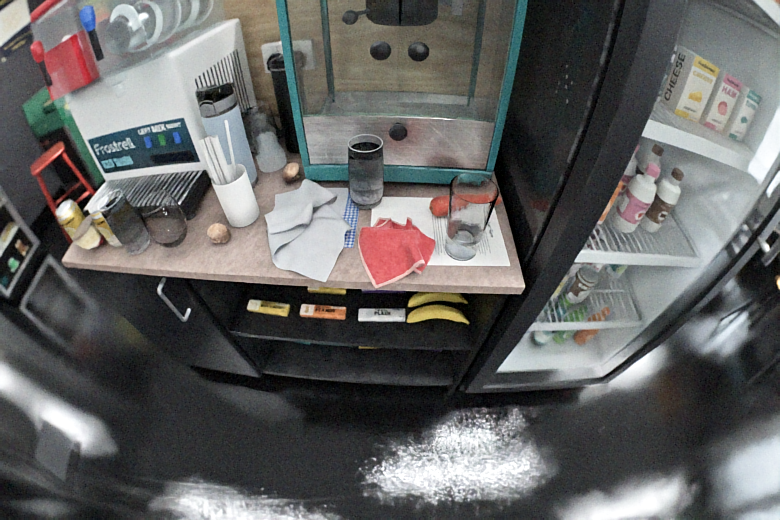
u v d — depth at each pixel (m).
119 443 0.920
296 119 0.577
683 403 1.010
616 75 0.273
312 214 0.627
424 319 0.852
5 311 1.236
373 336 0.839
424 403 1.125
